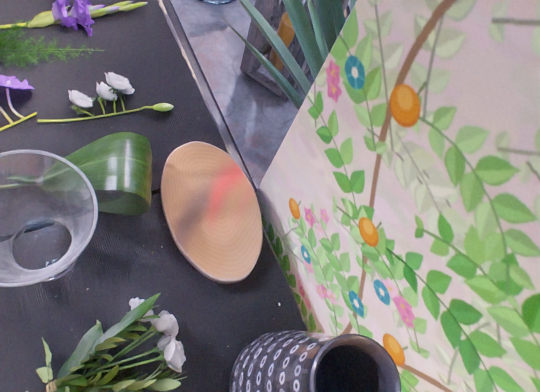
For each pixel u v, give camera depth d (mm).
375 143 487
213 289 702
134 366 637
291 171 695
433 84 391
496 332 410
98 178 624
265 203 837
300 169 666
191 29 1195
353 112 507
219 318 687
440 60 377
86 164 648
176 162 747
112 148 646
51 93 772
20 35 803
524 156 333
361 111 493
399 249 506
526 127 324
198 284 700
